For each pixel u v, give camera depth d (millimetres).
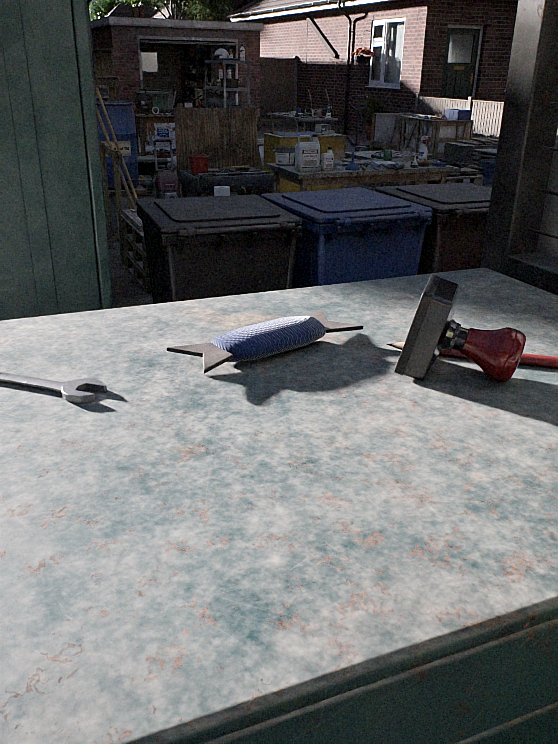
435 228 3336
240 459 436
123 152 6823
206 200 3265
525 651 328
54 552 351
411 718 312
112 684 277
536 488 411
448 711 322
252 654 292
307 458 438
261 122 20334
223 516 381
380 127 14280
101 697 271
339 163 6031
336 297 746
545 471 429
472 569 344
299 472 423
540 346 623
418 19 14592
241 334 574
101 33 17789
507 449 453
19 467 423
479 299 748
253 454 442
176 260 2866
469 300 744
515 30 824
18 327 646
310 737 289
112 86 10667
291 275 3077
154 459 434
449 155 12085
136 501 392
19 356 582
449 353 594
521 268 871
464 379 554
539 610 322
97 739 255
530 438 467
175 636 301
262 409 500
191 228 2756
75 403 504
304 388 534
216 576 336
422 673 303
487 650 316
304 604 319
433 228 3353
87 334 632
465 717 329
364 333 646
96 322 662
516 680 334
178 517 379
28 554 349
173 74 23044
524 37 813
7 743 253
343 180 5766
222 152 7688
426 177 6069
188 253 2871
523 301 744
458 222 3338
